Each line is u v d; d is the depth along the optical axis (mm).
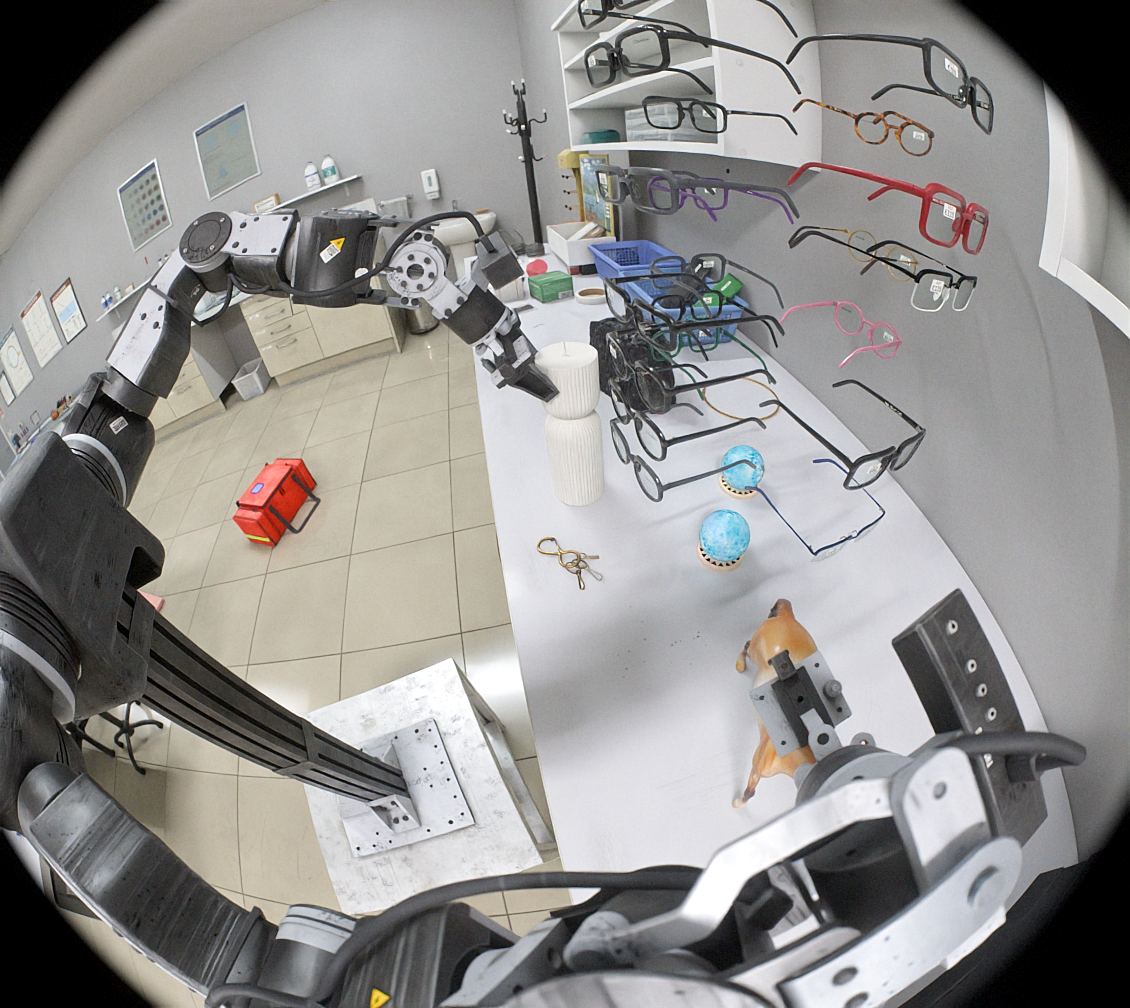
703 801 323
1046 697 251
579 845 308
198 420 2856
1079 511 220
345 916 104
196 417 2830
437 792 642
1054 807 152
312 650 1380
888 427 557
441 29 1619
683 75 461
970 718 92
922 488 506
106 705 156
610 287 376
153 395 269
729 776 335
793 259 657
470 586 1531
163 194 1742
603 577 510
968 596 403
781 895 72
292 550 1731
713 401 734
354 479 2020
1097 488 188
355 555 1680
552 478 589
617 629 461
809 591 460
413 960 69
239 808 934
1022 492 314
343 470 2082
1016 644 325
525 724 1172
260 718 348
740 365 818
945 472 452
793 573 480
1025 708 270
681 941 57
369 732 733
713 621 453
